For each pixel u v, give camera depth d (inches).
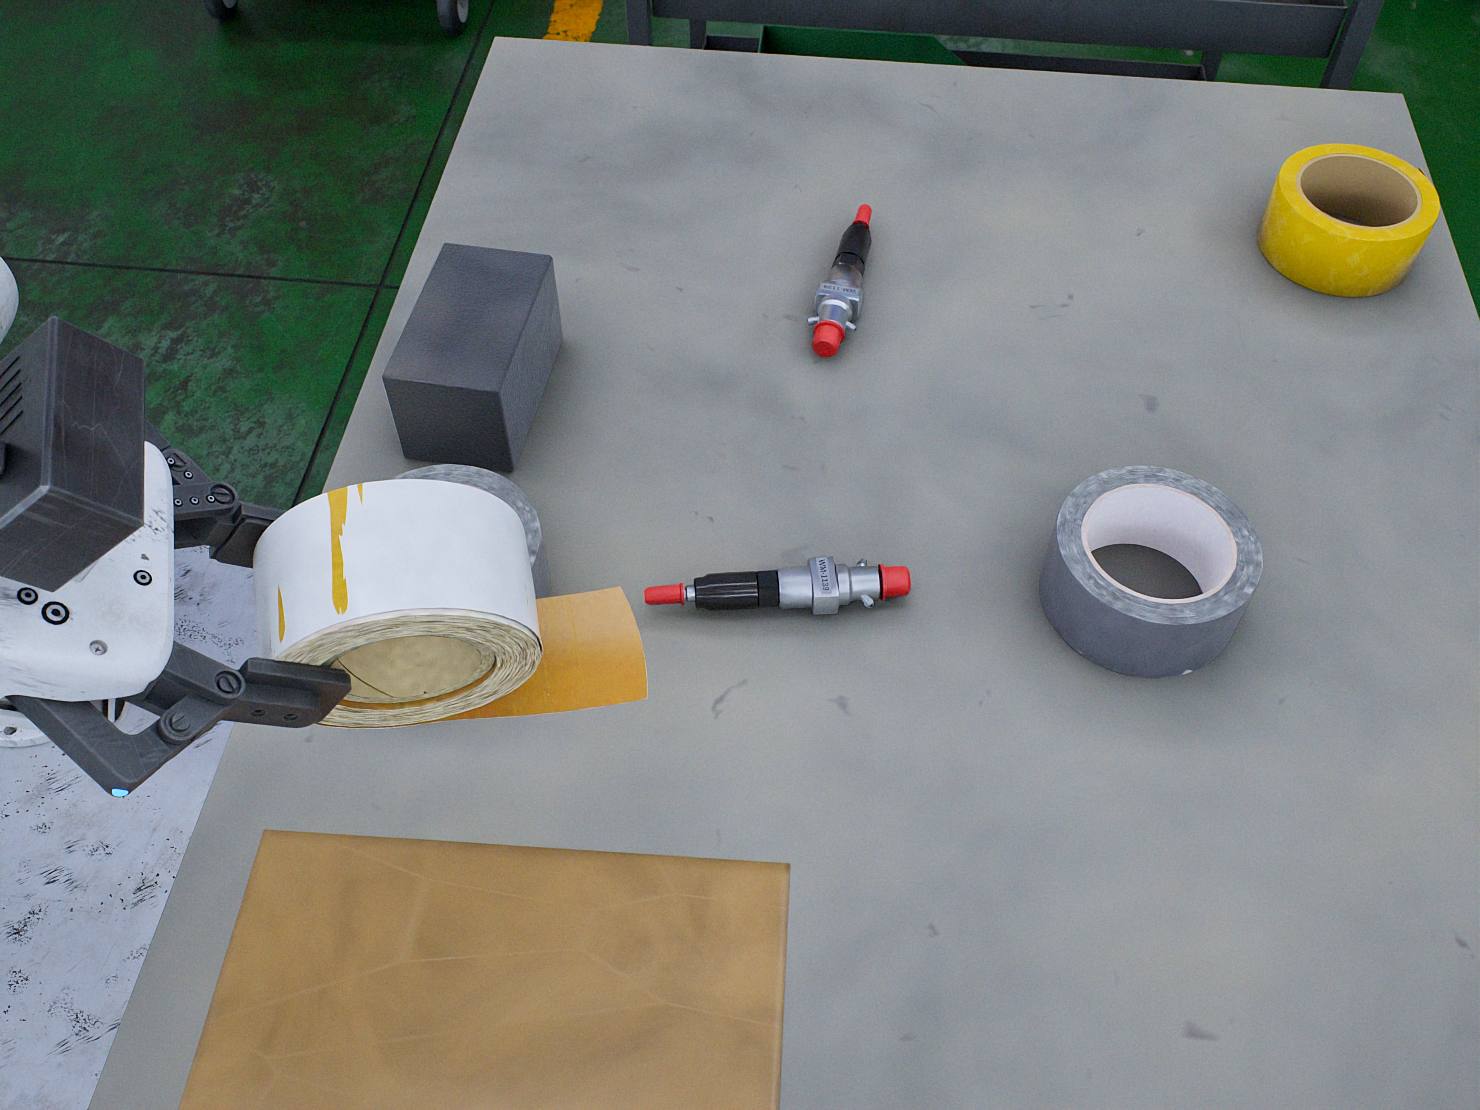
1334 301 35.99
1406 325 35.44
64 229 74.03
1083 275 36.56
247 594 38.51
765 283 36.29
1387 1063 23.85
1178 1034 24.14
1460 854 26.29
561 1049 23.90
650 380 34.04
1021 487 31.95
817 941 25.14
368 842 26.30
